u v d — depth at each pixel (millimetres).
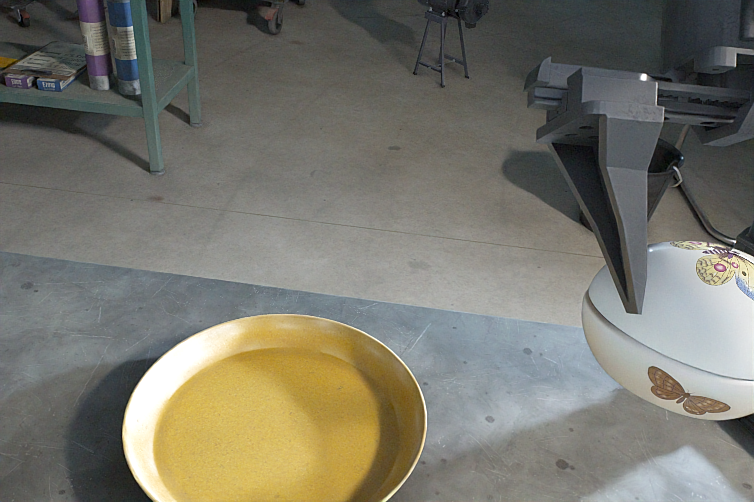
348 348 686
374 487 569
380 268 2128
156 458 579
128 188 2408
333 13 4115
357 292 2028
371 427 619
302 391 648
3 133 2671
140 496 557
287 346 694
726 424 657
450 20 4147
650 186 2199
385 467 586
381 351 669
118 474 572
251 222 2286
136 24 2210
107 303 740
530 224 2383
